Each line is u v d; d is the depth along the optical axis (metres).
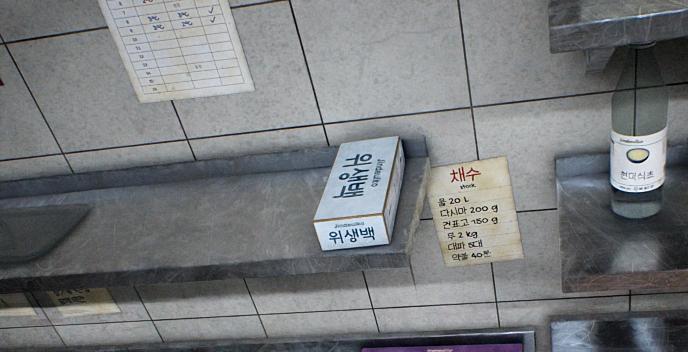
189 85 1.133
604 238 0.977
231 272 0.998
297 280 1.370
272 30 1.058
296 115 1.143
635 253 0.937
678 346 1.307
